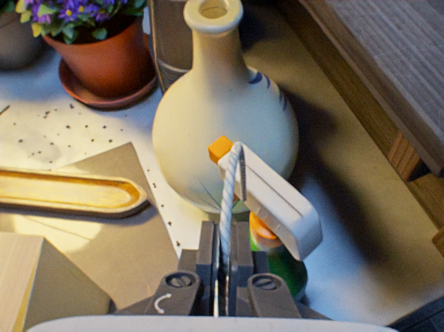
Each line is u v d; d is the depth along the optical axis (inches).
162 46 19.34
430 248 19.97
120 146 22.55
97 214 20.23
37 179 21.06
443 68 7.51
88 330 3.96
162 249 19.81
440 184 18.80
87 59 21.05
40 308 12.54
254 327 4.15
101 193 20.71
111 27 21.23
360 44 7.89
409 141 7.60
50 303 13.18
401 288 19.07
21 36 23.85
